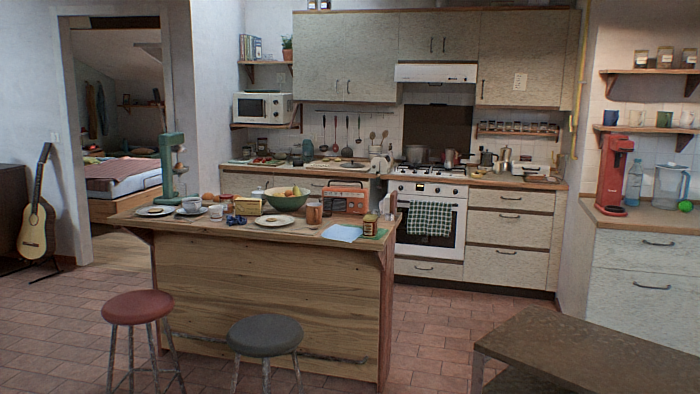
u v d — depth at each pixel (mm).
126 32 6273
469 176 3890
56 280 4133
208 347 2934
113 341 2233
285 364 2826
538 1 3742
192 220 2526
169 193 2835
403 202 3885
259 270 2742
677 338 2741
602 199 2911
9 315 3528
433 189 3866
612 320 2807
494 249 3845
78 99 7501
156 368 2241
